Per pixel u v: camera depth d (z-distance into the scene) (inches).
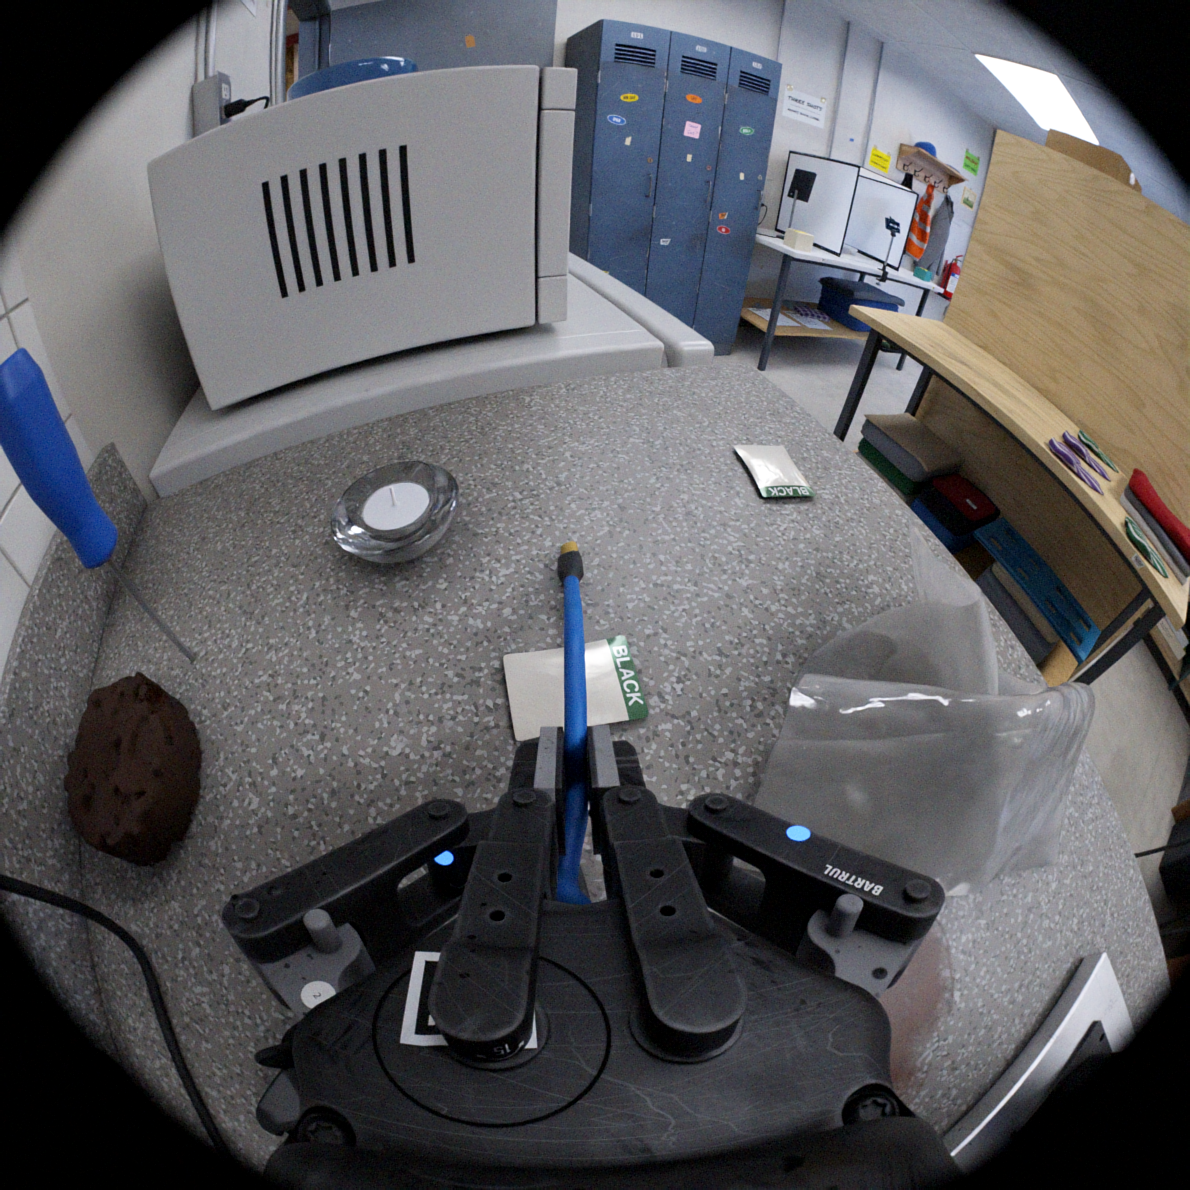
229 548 9.43
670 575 9.70
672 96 49.57
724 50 42.32
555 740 5.03
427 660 8.09
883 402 95.44
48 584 5.20
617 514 10.76
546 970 2.02
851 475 12.59
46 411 2.74
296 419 12.78
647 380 15.12
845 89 61.05
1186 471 20.90
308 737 6.85
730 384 15.47
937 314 134.38
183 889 4.45
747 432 13.46
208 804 5.63
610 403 13.94
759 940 2.22
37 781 3.37
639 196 64.66
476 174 10.61
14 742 3.04
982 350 43.81
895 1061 3.48
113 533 4.76
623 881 2.57
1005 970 4.11
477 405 13.58
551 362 15.44
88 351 7.19
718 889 3.49
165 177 5.32
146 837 4.19
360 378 14.17
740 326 115.34
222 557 9.23
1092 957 3.29
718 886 3.53
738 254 79.71
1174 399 20.00
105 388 8.59
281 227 9.07
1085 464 27.64
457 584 9.22
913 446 49.57
